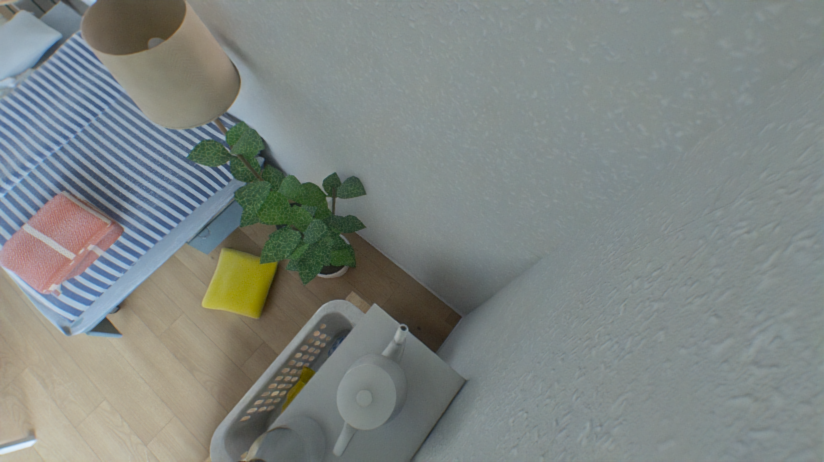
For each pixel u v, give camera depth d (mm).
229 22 1058
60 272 1593
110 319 2081
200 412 1908
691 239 271
